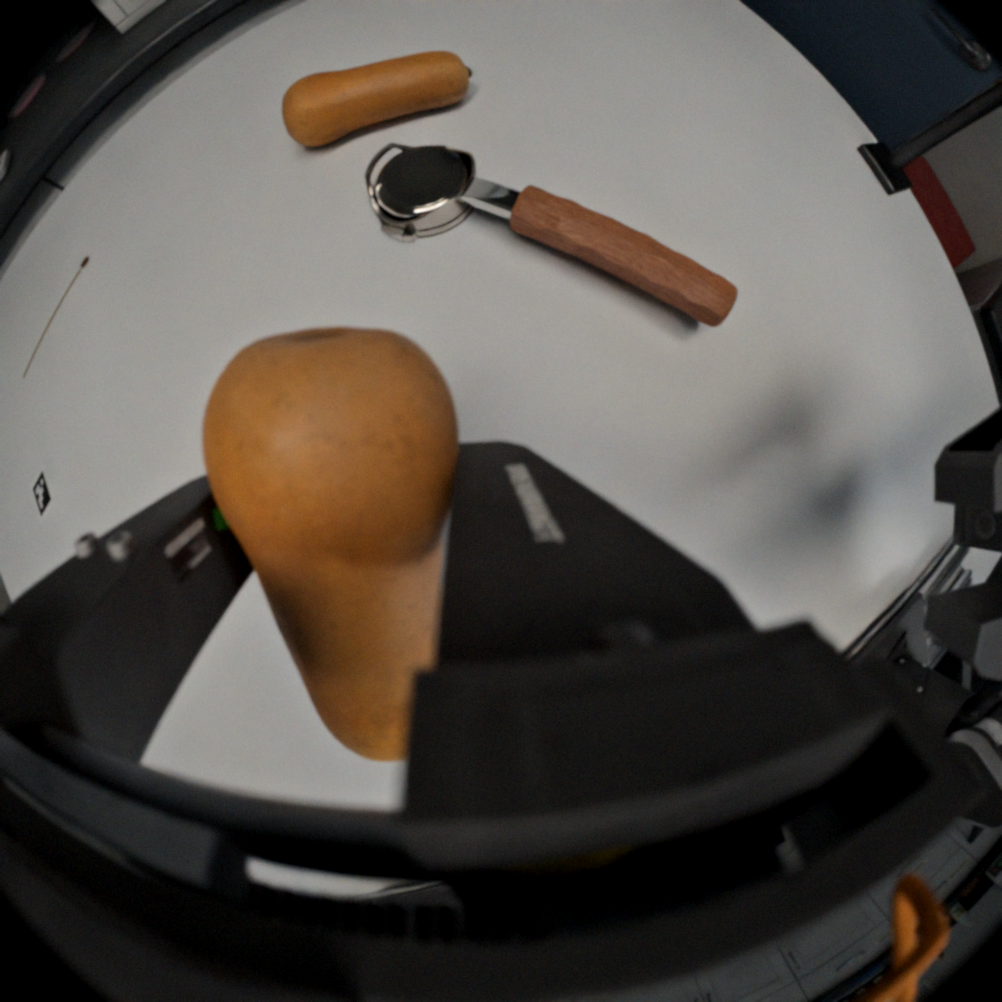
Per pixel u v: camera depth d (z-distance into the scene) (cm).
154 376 22.7
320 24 19.7
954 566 24.9
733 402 24.7
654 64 21.8
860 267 24.1
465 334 23.6
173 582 6.3
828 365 24.7
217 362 23.0
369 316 23.3
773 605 26.1
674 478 24.9
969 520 11.6
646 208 23.2
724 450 24.9
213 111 20.4
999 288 36.9
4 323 20.3
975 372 25.5
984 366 25.5
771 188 23.3
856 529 25.9
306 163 21.8
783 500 25.4
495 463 8.3
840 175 23.2
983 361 25.4
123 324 22.1
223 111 20.5
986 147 29.2
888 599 26.8
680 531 25.2
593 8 20.8
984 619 5.3
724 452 24.9
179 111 19.9
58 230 20.0
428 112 21.9
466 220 22.9
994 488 5.0
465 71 18.5
